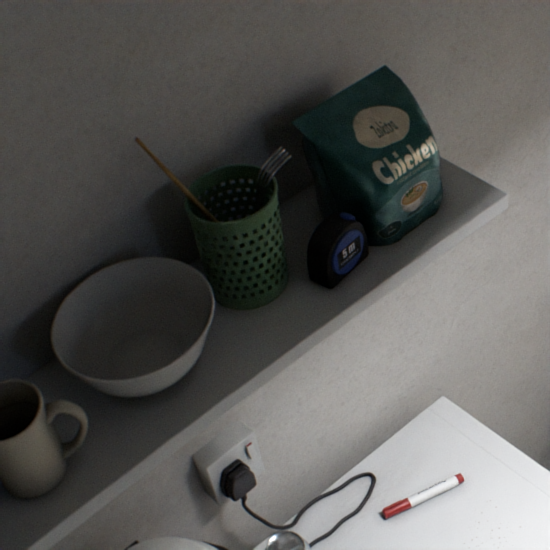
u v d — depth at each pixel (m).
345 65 1.274
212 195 1.174
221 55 1.118
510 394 2.067
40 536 0.995
